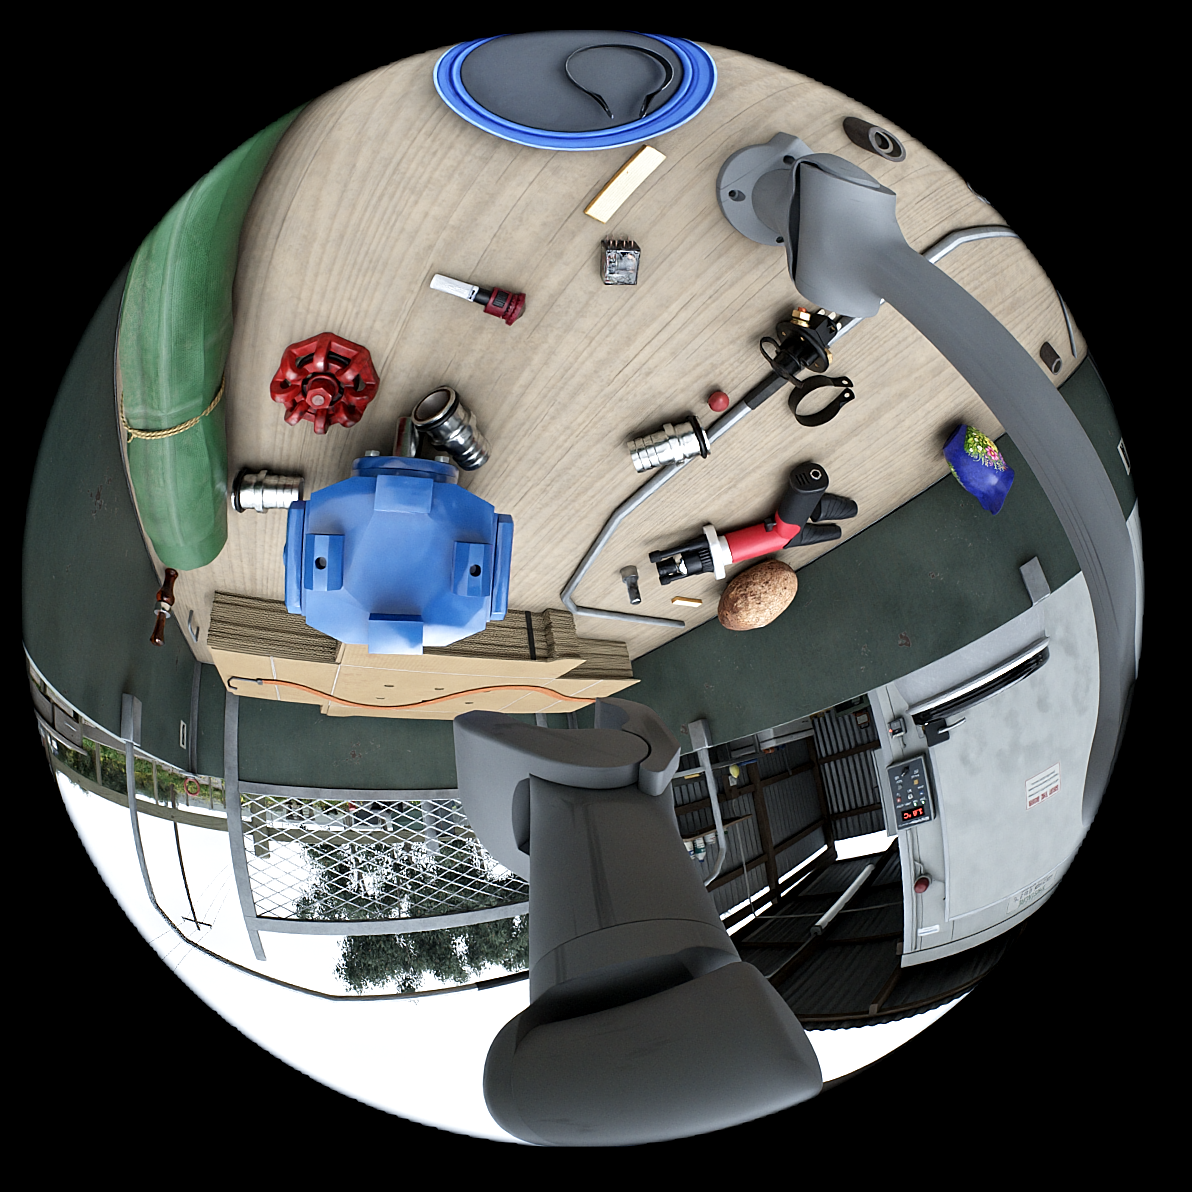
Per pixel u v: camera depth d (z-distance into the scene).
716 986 0.065
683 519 0.671
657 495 0.607
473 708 1.100
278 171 0.139
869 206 0.137
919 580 0.674
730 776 3.274
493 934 35.533
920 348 0.376
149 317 0.130
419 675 0.805
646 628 1.078
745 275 0.313
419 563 0.370
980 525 0.570
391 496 0.327
